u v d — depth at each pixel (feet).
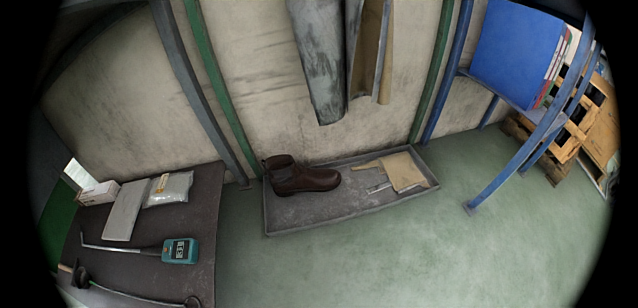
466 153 2.667
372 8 1.096
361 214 2.008
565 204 1.405
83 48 0.593
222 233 1.967
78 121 1.019
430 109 2.420
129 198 1.615
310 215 2.105
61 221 0.977
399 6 1.318
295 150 2.386
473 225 1.754
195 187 1.844
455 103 2.452
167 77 1.277
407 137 2.762
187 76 1.241
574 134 1.233
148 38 0.965
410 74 1.916
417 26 1.487
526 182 2.000
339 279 1.569
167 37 0.956
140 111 1.375
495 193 2.009
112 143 1.450
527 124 2.352
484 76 1.543
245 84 1.592
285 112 1.937
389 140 2.703
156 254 1.138
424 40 1.614
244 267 1.670
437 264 1.525
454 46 1.648
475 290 1.186
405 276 1.503
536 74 0.886
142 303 0.803
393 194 2.226
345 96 1.636
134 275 0.982
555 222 1.304
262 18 1.210
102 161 1.536
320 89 1.439
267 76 1.596
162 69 1.207
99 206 1.518
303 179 2.186
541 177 1.979
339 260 1.720
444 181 2.315
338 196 2.277
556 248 1.028
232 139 2.007
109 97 1.104
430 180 2.308
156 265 1.124
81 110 0.976
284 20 1.268
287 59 1.527
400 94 2.106
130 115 1.349
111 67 0.937
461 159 2.580
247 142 2.013
